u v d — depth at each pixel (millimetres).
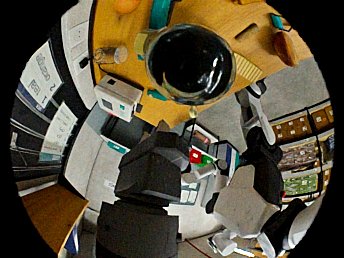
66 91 199
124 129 1518
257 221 115
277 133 918
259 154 285
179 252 1038
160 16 80
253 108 354
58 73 101
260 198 150
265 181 181
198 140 2322
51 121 170
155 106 542
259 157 263
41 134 110
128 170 101
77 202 277
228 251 124
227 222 202
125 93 363
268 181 174
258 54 119
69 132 339
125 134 1512
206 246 1264
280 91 586
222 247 146
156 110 577
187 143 107
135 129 1618
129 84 381
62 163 306
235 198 238
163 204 77
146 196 72
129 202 69
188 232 1648
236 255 611
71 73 174
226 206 254
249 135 382
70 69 153
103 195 1099
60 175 281
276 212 89
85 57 173
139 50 133
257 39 79
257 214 128
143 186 67
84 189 868
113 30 142
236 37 111
